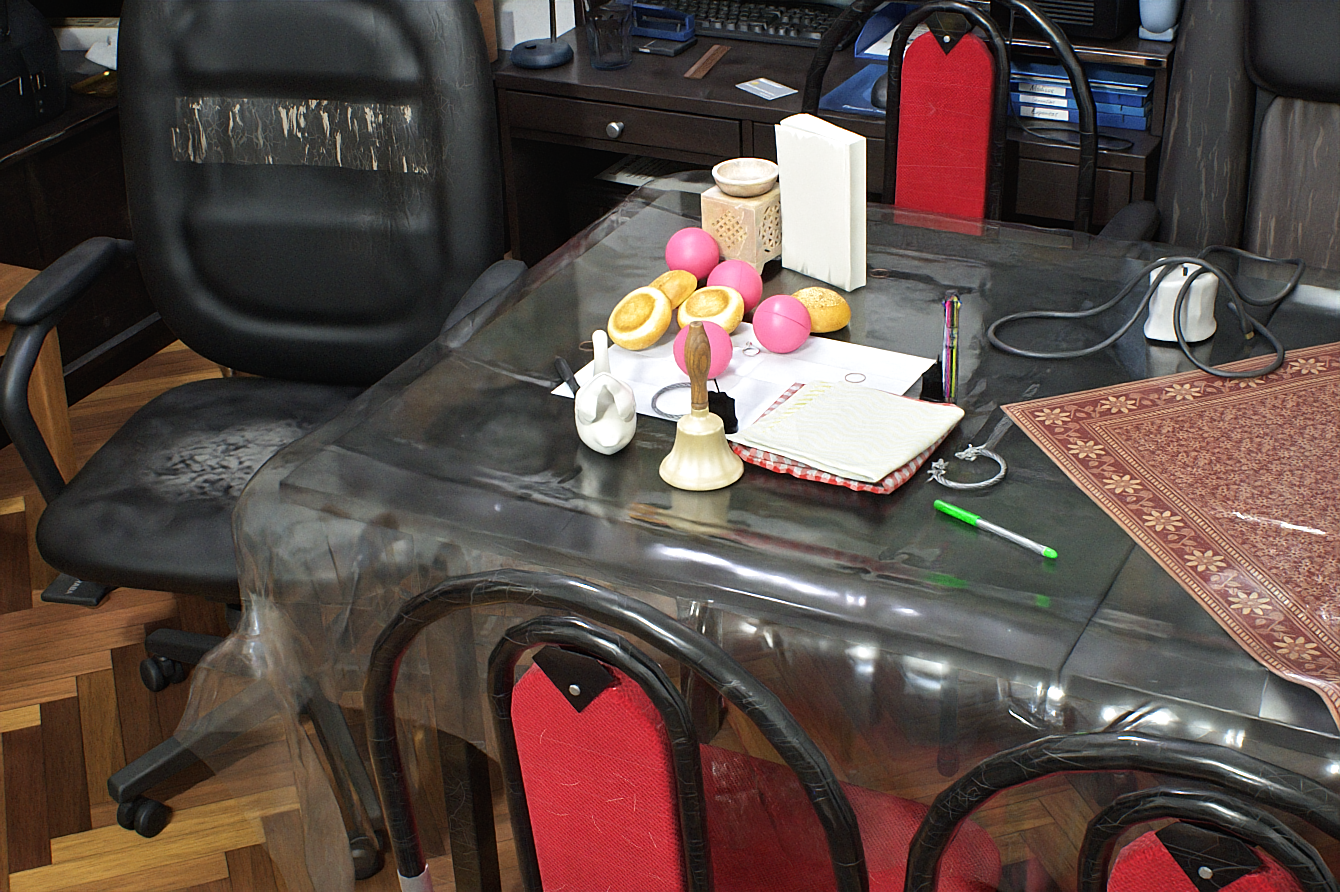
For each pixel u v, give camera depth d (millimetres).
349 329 2787
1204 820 1271
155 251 2789
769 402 2128
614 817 1552
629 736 1492
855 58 3241
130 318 3959
